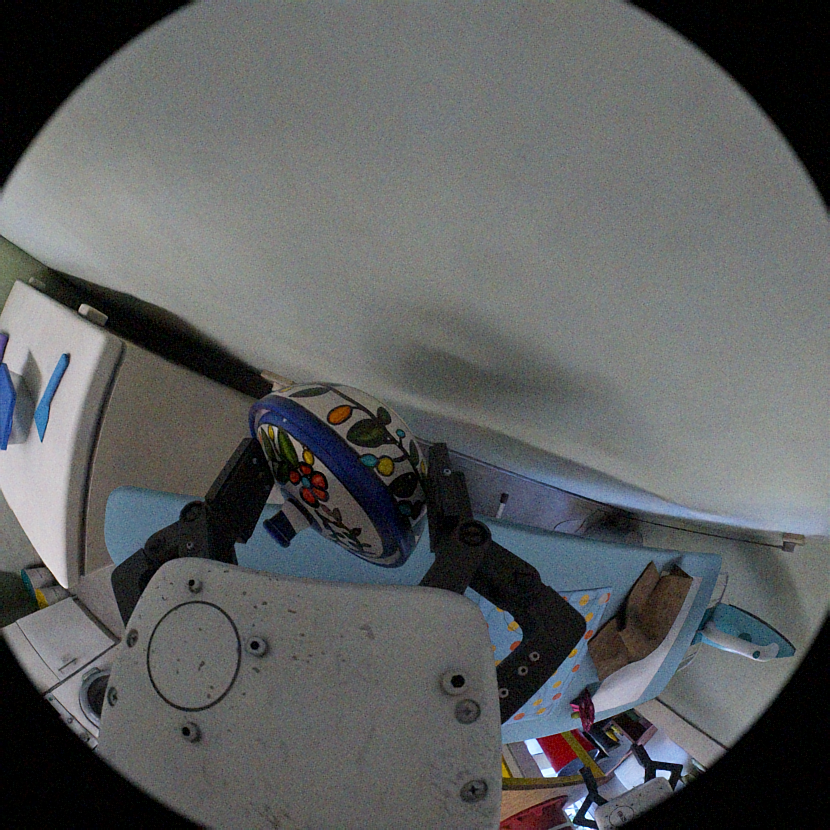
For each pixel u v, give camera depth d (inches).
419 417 22.12
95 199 3.03
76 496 9.05
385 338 8.62
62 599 22.39
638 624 8.43
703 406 4.16
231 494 3.45
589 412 7.82
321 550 8.63
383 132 2.11
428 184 2.77
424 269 4.63
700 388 3.75
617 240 2.35
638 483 14.97
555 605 2.37
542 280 3.72
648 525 38.40
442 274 4.60
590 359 5.14
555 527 44.89
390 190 3.03
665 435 6.56
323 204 3.58
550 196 2.28
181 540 2.52
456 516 3.18
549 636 2.07
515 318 5.03
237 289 8.23
